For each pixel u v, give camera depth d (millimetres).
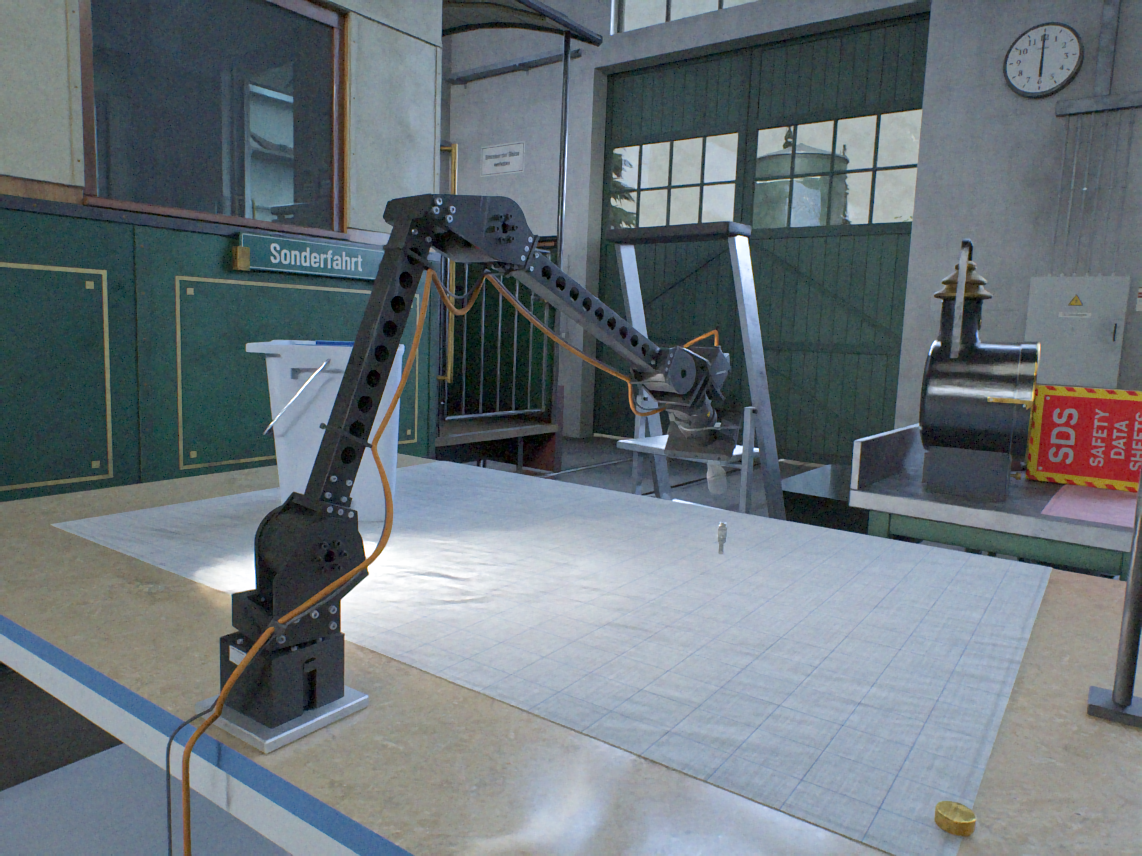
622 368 8800
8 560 1211
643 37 8005
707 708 820
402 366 3231
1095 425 2050
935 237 6477
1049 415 2108
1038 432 2126
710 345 8100
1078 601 1219
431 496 1770
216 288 2578
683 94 8101
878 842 612
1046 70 5851
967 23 6225
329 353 1430
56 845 1453
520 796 655
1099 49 5672
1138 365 5714
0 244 2098
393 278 799
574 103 8583
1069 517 1700
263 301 2714
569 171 8689
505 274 917
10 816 1531
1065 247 5867
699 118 8011
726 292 7966
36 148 2140
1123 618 838
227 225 2579
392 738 738
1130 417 2006
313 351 1424
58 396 2245
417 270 819
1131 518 1715
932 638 1039
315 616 747
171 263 2456
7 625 989
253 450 2742
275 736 710
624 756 723
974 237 6302
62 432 2262
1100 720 830
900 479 2090
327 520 750
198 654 904
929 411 1856
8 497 2173
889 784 692
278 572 724
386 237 3115
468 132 9569
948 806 642
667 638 1003
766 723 793
